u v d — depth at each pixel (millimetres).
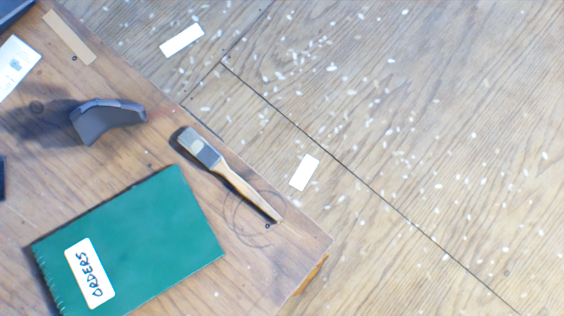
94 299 1069
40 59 1176
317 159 1989
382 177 1974
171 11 2109
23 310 1074
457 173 1975
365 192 1964
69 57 1177
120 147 1136
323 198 1960
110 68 1171
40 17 1195
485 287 1896
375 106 2028
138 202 1105
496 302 1886
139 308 1072
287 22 2097
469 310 1881
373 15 2101
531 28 2086
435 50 2071
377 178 1974
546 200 1954
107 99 1113
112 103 1096
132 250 1086
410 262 1914
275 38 2084
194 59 2069
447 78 2048
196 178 1122
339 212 1950
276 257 1089
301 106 2030
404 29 2088
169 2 2117
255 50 2075
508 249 1921
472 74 2050
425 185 1967
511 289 1894
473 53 2067
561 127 2007
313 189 1967
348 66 2060
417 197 1959
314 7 2109
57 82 1166
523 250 1920
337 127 2013
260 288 1078
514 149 1992
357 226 1940
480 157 1987
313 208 1953
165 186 1111
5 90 1163
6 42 1182
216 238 1097
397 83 2045
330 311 1883
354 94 2038
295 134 2008
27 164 1131
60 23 1190
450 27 2089
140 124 1146
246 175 1123
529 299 1887
